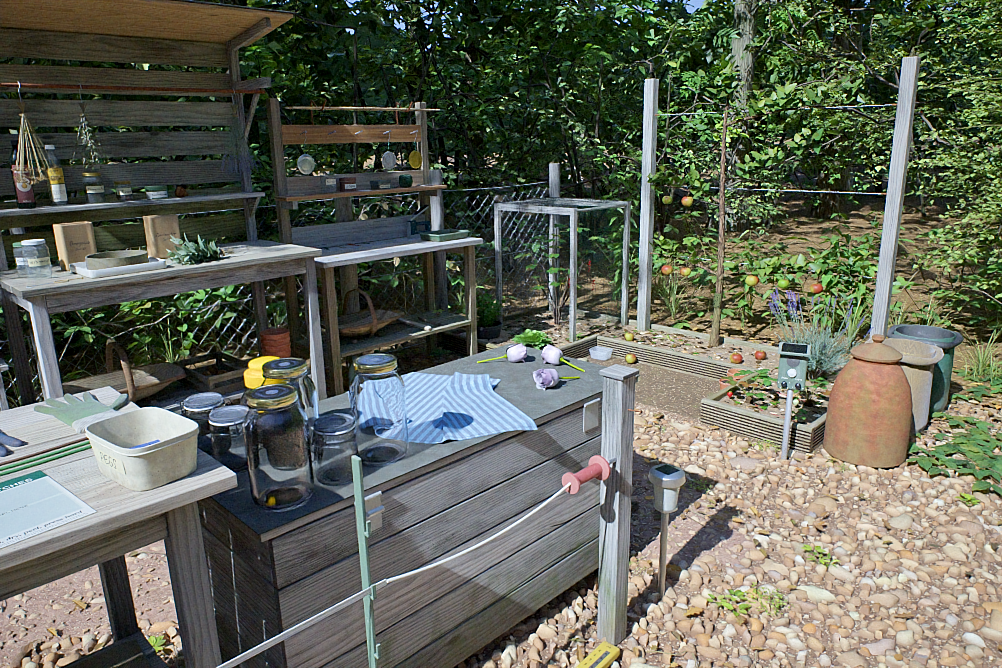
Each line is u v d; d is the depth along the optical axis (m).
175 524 1.051
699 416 3.223
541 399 1.801
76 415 1.281
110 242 2.935
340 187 3.568
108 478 1.058
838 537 2.235
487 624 1.692
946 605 1.913
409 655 1.521
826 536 2.231
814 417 2.981
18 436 1.220
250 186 3.285
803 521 2.350
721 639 1.803
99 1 2.453
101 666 1.405
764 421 2.937
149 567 2.146
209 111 3.127
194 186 5.241
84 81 2.764
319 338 3.108
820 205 10.624
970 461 2.710
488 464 1.593
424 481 1.462
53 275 2.535
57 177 2.521
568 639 1.784
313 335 3.084
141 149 2.957
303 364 1.419
